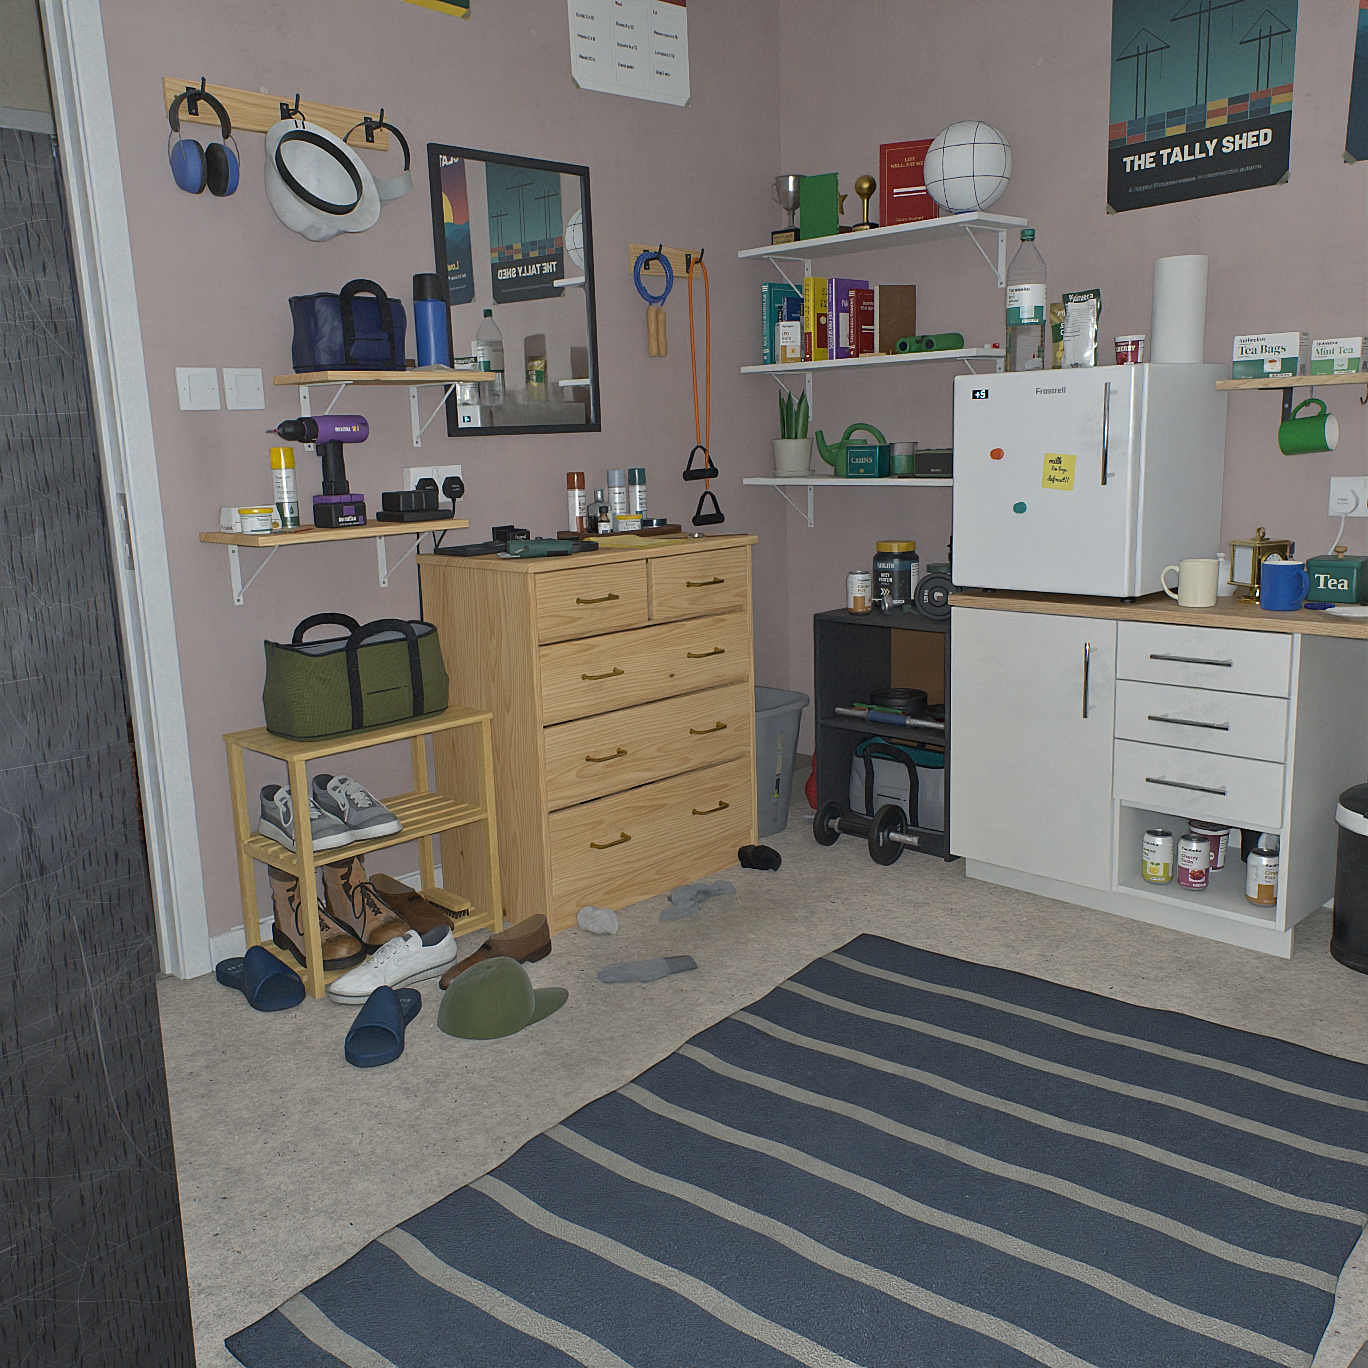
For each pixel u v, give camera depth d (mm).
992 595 3069
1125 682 2829
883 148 3438
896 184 3444
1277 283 2938
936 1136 2090
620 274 3469
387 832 2751
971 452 2998
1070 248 3265
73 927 762
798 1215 1895
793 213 3711
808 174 3792
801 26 3730
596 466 3484
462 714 2916
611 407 3498
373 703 2748
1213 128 2982
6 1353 766
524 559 2878
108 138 2516
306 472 2893
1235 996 2571
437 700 2885
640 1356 1625
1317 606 2675
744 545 3267
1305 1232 1822
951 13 3396
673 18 3498
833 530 3933
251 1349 1658
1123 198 3150
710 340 3733
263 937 2931
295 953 2801
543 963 2833
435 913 2940
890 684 3836
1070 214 3251
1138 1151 2033
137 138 2568
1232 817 2710
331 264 2881
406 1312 1722
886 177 3449
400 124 2964
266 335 2794
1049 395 2839
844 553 3917
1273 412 2986
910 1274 1760
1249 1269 1755
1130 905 2971
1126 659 2819
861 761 3632
